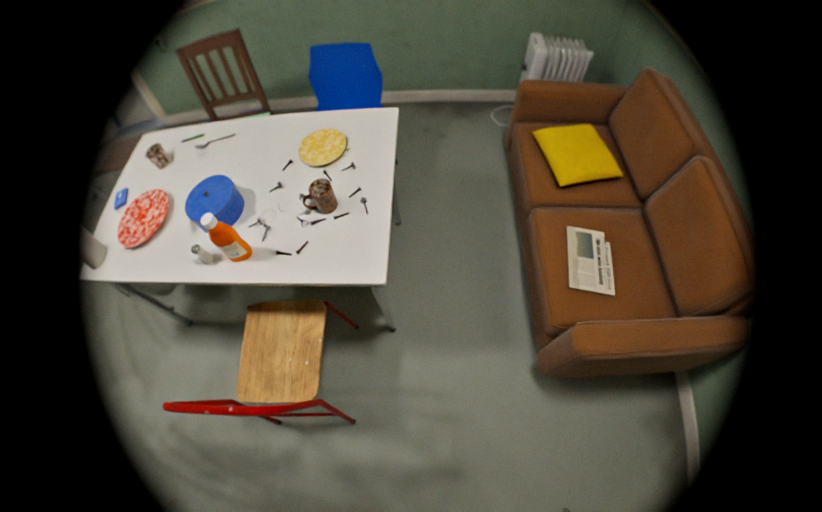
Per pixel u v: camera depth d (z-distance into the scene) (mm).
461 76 2237
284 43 2006
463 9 1821
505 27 1904
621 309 1171
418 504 1271
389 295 1709
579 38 1916
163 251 1032
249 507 1270
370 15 1864
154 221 1090
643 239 1300
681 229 1119
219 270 986
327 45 1452
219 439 1405
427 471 1329
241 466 1351
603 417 1383
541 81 1559
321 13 1842
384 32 1963
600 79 2138
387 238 1010
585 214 1372
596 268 1241
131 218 1102
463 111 2355
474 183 2032
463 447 1367
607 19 1770
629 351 951
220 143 1267
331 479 1326
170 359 1589
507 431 1386
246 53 1496
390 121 1260
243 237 1039
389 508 1268
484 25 1903
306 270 971
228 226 887
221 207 991
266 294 1744
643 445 1309
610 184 1443
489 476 1307
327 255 992
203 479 1320
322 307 1208
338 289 1739
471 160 2123
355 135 1233
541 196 1439
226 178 1049
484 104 2385
